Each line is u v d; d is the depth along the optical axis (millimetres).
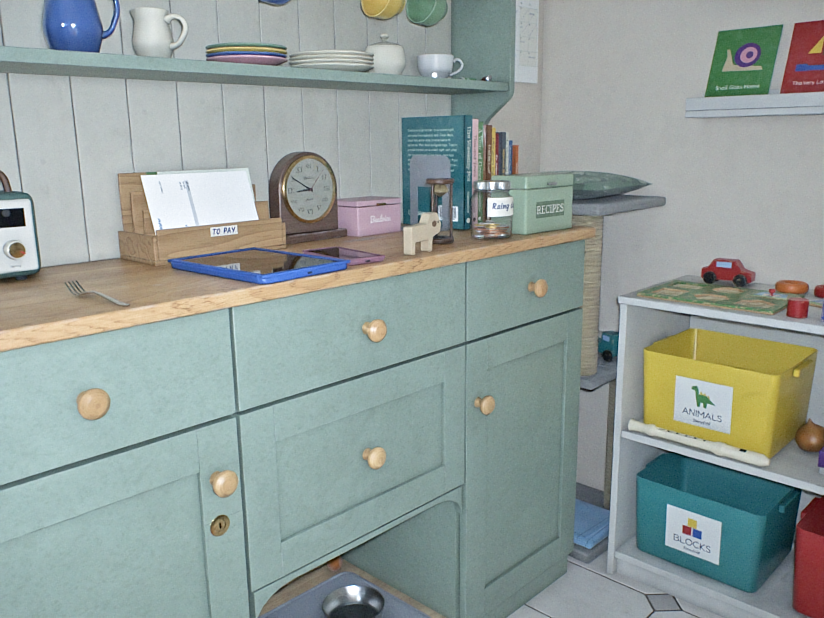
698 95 1896
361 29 1661
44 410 893
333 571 1801
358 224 1584
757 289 1745
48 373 890
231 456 1098
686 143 1938
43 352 883
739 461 1623
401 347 1328
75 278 1145
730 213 1890
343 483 1284
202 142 1423
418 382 1375
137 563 1022
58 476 917
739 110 1731
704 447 1665
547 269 1627
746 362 1872
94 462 948
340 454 1269
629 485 1882
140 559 1024
